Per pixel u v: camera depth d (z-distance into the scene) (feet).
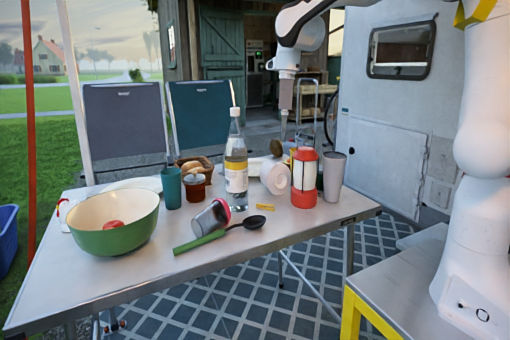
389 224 7.867
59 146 16.099
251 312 5.117
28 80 3.357
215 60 18.096
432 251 2.770
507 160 1.553
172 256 2.417
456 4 6.370
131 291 2.083
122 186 3.735
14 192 10.039
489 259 1.882
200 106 6.573
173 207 3.182
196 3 17.557
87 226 2.589
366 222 7.980
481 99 1.701
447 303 2.075
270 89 31.572
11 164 12.972
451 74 6.634
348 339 2.500
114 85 5.874
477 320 1.927
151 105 6.105
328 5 2.372
